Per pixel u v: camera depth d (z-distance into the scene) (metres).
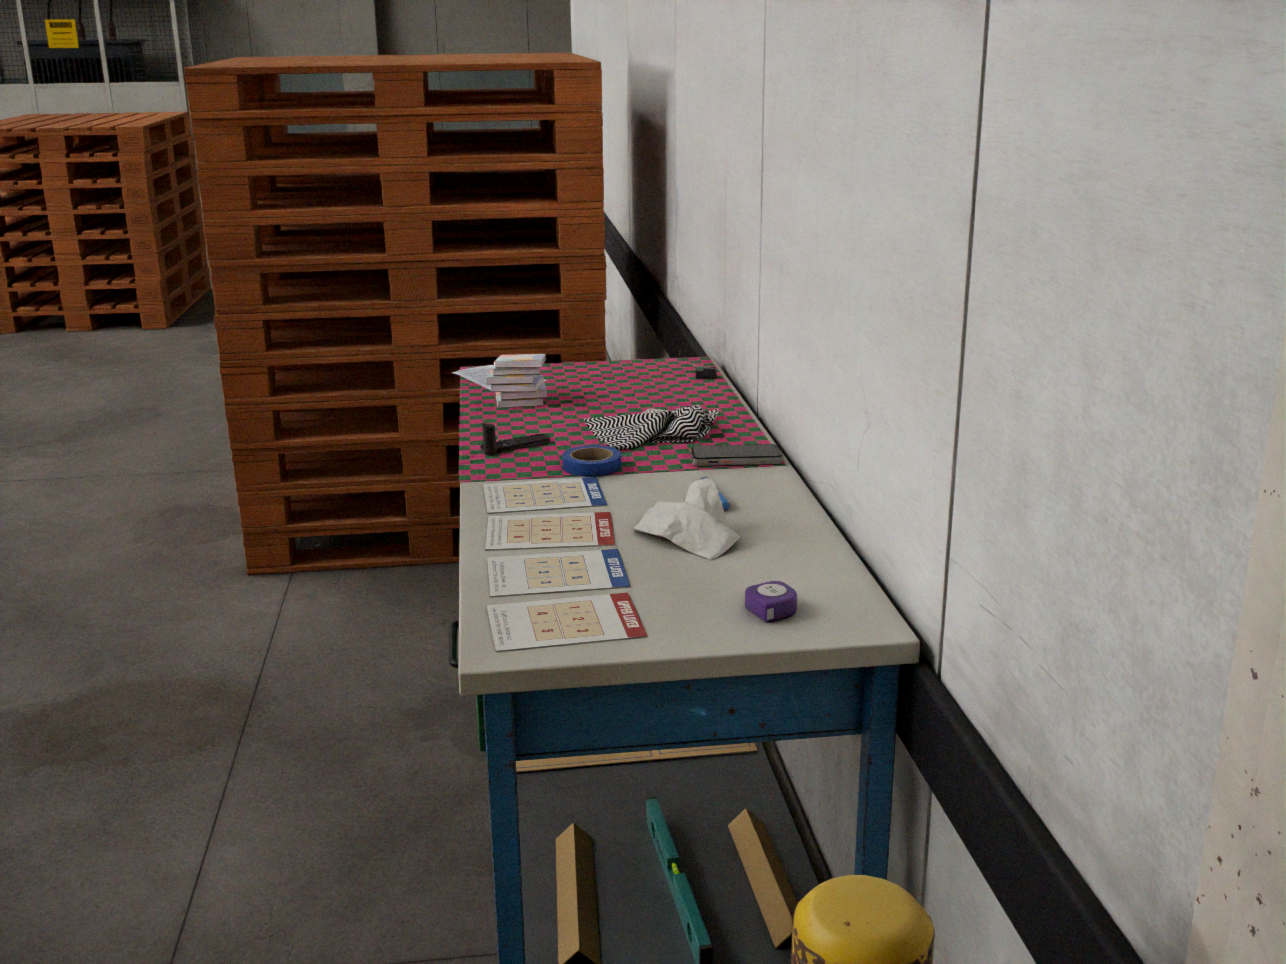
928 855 1.876
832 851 2.429
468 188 4.372
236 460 4.141
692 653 1.767
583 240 4.051
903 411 1.883
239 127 3.816
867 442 2.069
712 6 3.168
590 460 2.533
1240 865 1.056
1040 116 1.381
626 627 1.839
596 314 4.134
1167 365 1.151
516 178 4.799
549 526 2.205
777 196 2.594
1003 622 1.553
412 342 4.087
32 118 8.014
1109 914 1.318
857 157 2.043
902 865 2.002
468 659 1.757
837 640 1.800
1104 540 1.287
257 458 4.147
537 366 2.856
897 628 1.833
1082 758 1.361
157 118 7.854
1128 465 1.231
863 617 1.868
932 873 1.862
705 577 2.005
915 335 1.814
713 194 3.285
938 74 1.673
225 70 3.747
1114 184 1.229
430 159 3.915
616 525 2.213
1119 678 1.270
